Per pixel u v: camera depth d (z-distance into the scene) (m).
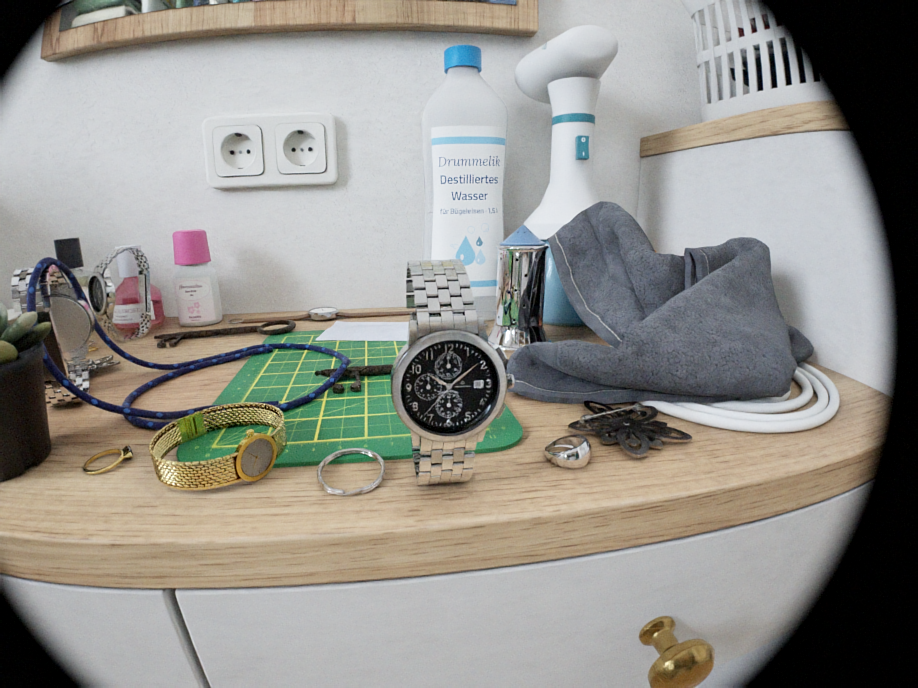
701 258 0.266
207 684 0.175
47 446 0.192
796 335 0.292
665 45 0.480
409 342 0.145
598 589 0.174
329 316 0.464
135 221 0.474
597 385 0.258
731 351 0.220
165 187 0.468
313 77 0.454
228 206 0.482
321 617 0.162
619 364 0.225
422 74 0.465
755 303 0.254
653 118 0.504
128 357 0.297
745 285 0.257
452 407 0.152
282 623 0.161
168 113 0.447
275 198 0.486
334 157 0.472
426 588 0.163
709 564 0.179
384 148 0.484
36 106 0.422
